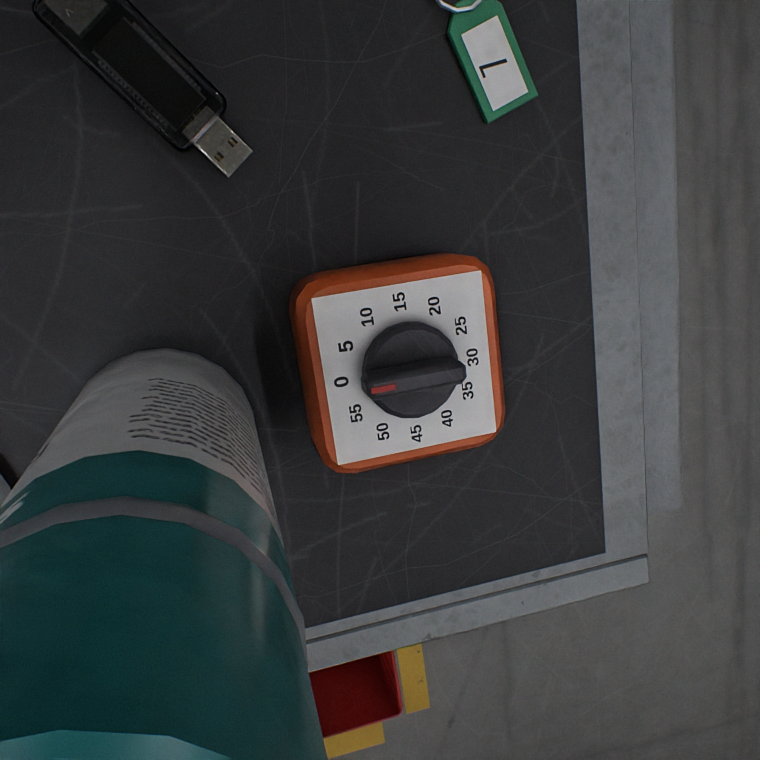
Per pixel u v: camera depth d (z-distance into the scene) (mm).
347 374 244
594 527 314
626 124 273
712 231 1325
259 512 147
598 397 299
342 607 295
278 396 267
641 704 1559
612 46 265
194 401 191
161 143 238
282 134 246
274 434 271
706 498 1467
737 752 1661
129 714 70
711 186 1303
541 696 1492
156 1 228
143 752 68
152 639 84
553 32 259
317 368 242
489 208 269
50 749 65
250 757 73
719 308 1368
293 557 284
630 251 286
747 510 1499
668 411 335
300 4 237
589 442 303
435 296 245
